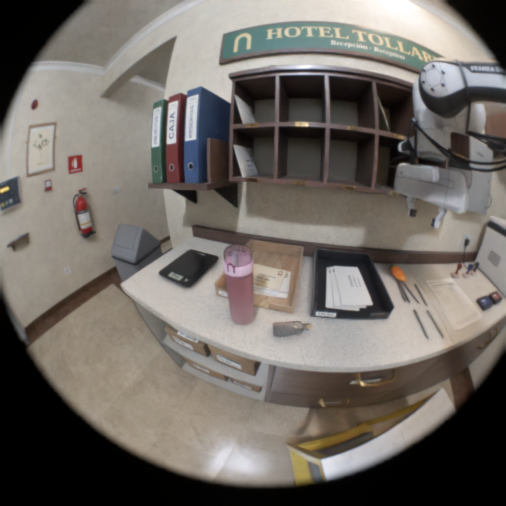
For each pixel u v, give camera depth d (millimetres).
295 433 306
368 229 644
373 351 249
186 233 938
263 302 449
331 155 604
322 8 362
